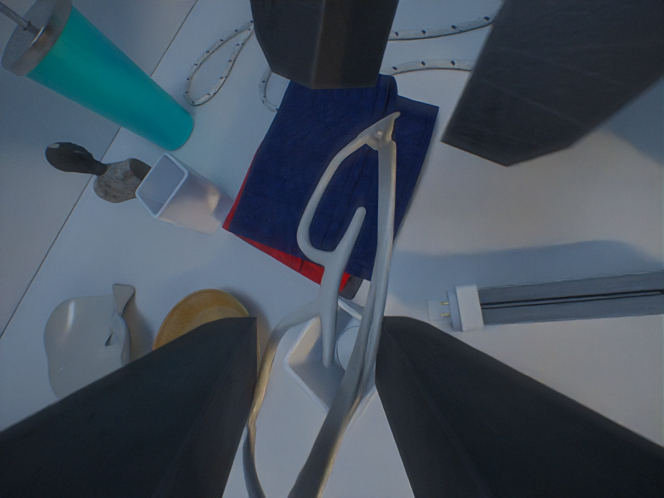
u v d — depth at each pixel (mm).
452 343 76
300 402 254
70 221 500
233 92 411
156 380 56
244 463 83
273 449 252
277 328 90
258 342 260
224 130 396
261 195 275
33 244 482
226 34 445
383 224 100
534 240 216
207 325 84
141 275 385
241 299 309
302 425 248
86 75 298
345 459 228
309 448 241
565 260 205
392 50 317
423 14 314
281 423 256
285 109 293
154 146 455
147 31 492
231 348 70
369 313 93
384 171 105
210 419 50
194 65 459
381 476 215
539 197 222
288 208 262
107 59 308
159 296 360
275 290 295
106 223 452
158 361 63
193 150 412
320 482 72
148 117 366
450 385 57
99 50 299
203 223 329
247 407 80
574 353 190
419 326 87
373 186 248
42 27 255
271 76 387
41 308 464
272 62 52
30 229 471
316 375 198
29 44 257
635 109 212
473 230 235
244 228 273
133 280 388
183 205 296
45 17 259
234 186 359
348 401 80
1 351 481
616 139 212
